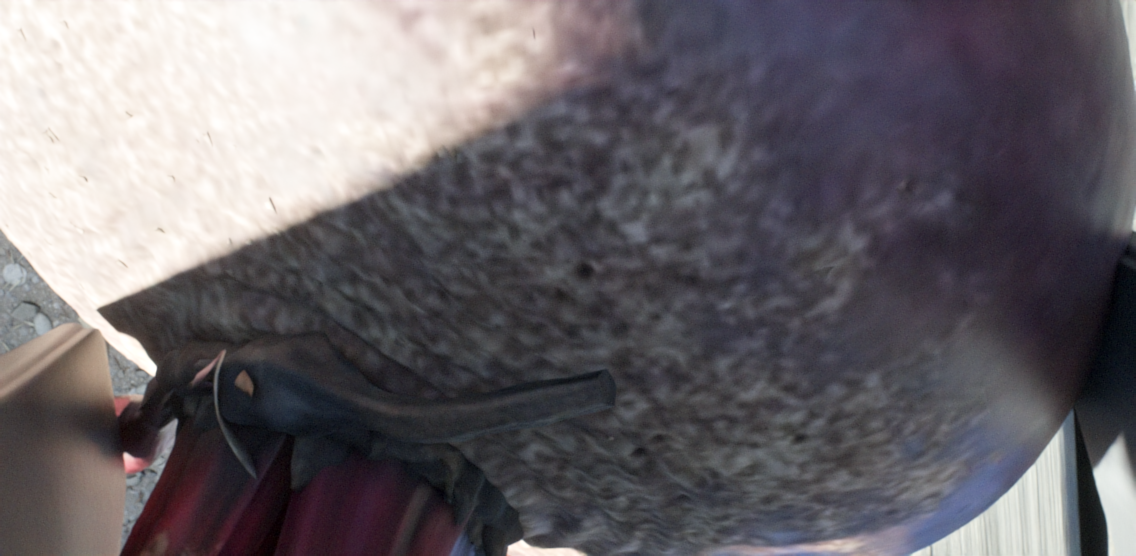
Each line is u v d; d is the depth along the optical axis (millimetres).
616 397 93
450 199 85
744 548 109
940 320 90
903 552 114
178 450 107
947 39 83
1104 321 104
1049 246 92
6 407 98
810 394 92
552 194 83
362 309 96
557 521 111
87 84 96
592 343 90
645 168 82
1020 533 275
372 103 84
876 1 81
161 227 102
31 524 100
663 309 87
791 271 85
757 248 84
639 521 106
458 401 89
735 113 80
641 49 79
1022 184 88
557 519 110
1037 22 87
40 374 103
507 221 85
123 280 109
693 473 98
